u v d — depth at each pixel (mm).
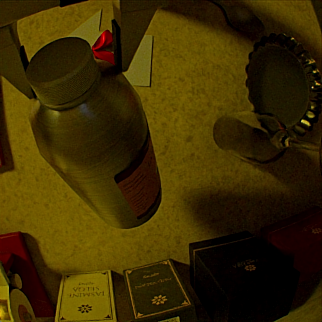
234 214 406
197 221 396
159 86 357
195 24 351
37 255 361
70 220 362
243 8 352
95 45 326
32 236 356
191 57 358
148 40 343
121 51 147
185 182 383
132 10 121
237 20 358
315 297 344
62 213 359
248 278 288
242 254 345
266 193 412
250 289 266
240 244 373
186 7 345
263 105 386
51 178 349
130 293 327
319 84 382
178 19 346
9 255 327
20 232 343
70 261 371
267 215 419
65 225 362
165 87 358
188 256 403
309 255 333
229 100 377
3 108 323
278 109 391
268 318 276
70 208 360
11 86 320
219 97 374
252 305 264
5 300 271
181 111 367
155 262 393
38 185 347
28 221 352
